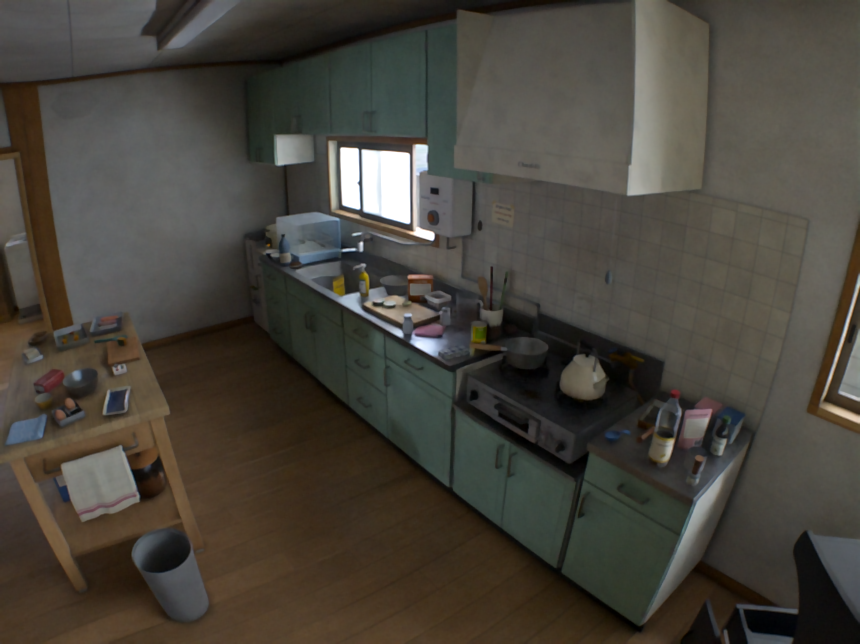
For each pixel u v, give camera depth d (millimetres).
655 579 1643
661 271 1987
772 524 1732
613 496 1761
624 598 1784
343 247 4099
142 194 3989
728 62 1503
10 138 3113
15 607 1770
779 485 1692
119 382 2118
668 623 1822
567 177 1591
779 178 1483
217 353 4365
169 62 3537
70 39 2083
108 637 1702
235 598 2016
